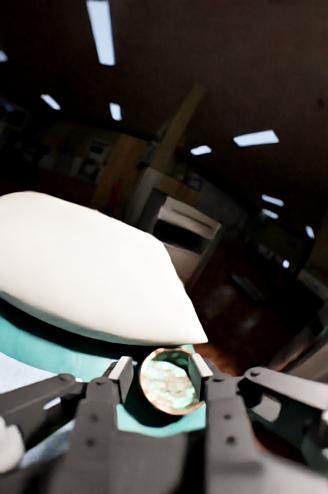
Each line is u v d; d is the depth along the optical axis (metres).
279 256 6.346
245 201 7.957
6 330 0.090
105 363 0.144
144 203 1.294
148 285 0.237
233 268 3.301
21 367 0.058
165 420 0.069
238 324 1.208
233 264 3.686
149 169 1.187
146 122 3.896
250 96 1.042
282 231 6.565
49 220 0.242
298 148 1.265
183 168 6.656
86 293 0.164
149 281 0.246
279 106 0.848
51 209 0.288
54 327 0.157
